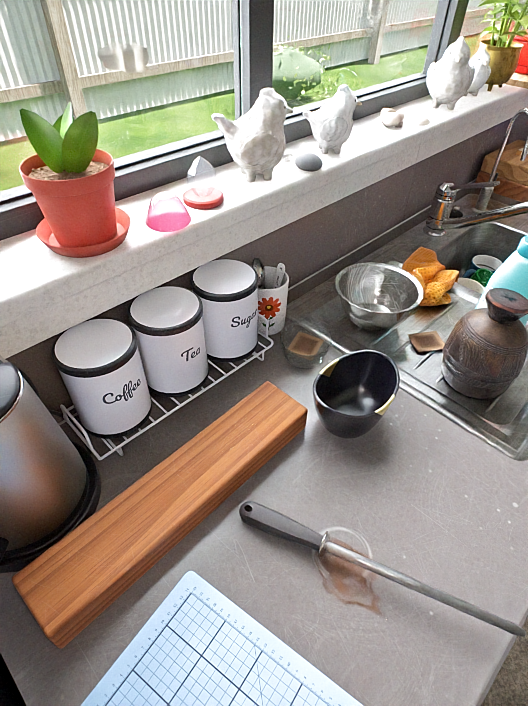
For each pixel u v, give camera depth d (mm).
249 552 557
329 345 836
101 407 592
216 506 592
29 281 527
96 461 646
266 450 625
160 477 580
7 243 587
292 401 677
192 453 607
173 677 462
